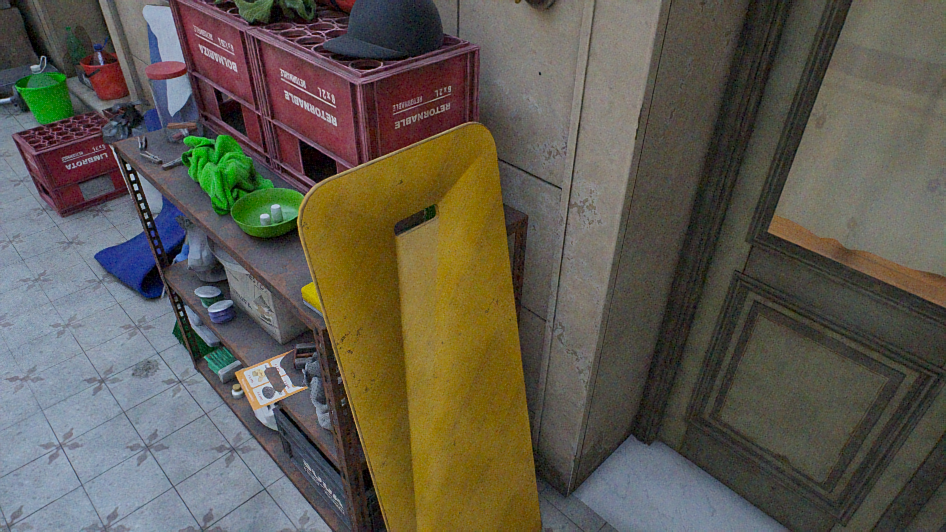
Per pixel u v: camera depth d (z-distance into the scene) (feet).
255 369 5.226
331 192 3.342
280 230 4.184
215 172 4.348
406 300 3.931
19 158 11.735
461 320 4.345
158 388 7.299
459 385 4.516
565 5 3.913
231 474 6.399
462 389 4.552
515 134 4.719
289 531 5.917
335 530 5.501
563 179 4.394
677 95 3.985
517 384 5.022
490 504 5.209
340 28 4.387
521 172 4.851
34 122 12.996
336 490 5.371
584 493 6.287
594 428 5.852
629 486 6.359
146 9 8.378
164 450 6.618
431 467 4.541
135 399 7.163
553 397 5.646
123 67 10.972
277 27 4.430
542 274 5.183
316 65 3.860
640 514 6.113
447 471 4.685
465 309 4.343
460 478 4.822
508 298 4.647
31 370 7.493
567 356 5.243
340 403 4.015
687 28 3.686
